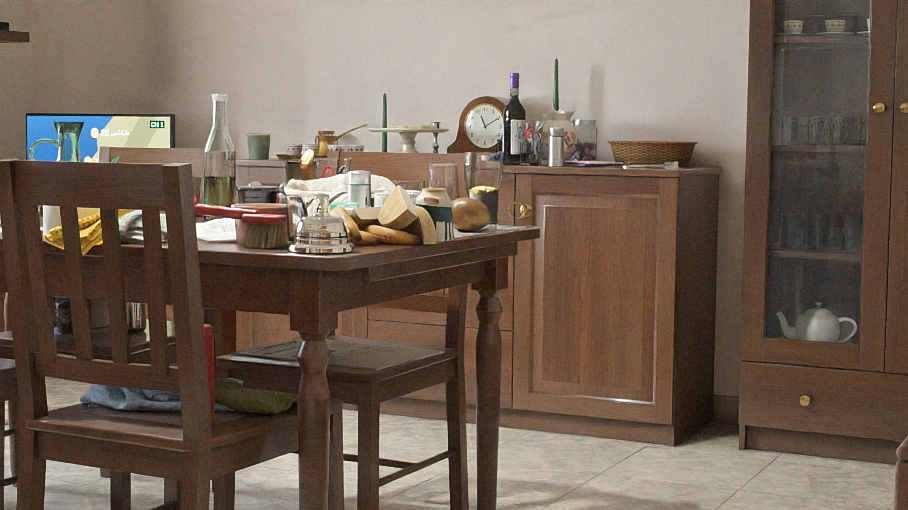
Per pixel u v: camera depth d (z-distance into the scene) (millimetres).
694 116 4816
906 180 4128
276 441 2608
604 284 4498
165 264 2684
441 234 2799
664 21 4838
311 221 2515
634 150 4648
